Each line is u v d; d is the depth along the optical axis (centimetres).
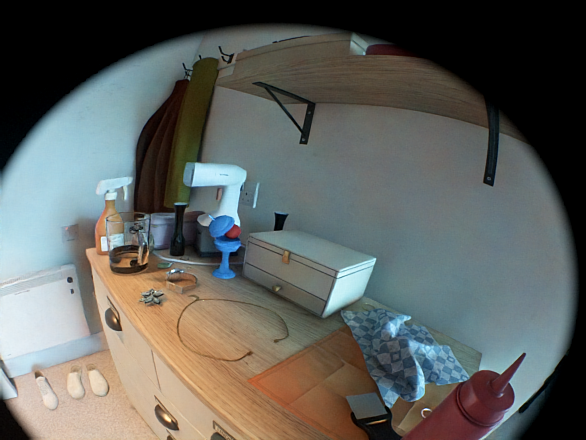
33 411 72.5
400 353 37.2
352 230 61.5
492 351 43.4
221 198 65.4
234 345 38.7
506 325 40.5
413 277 54.3
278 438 24.5
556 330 30.7
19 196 64.7
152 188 97.8
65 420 78.3
